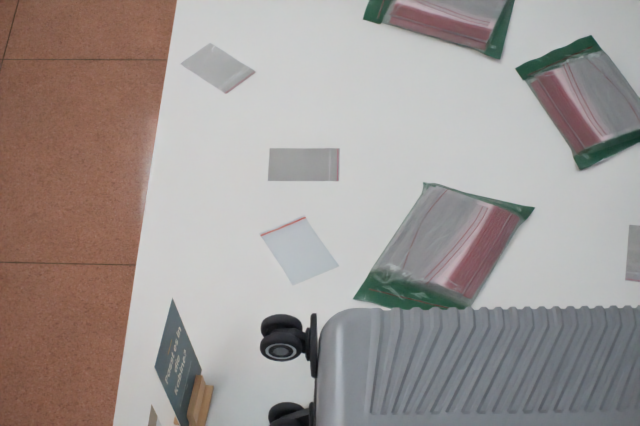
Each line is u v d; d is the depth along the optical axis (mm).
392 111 2277
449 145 2228
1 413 2826
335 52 2365
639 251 2088
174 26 2412
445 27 2380
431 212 2122
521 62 2344
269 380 1956
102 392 2856
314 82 2321
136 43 3502
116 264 3064
